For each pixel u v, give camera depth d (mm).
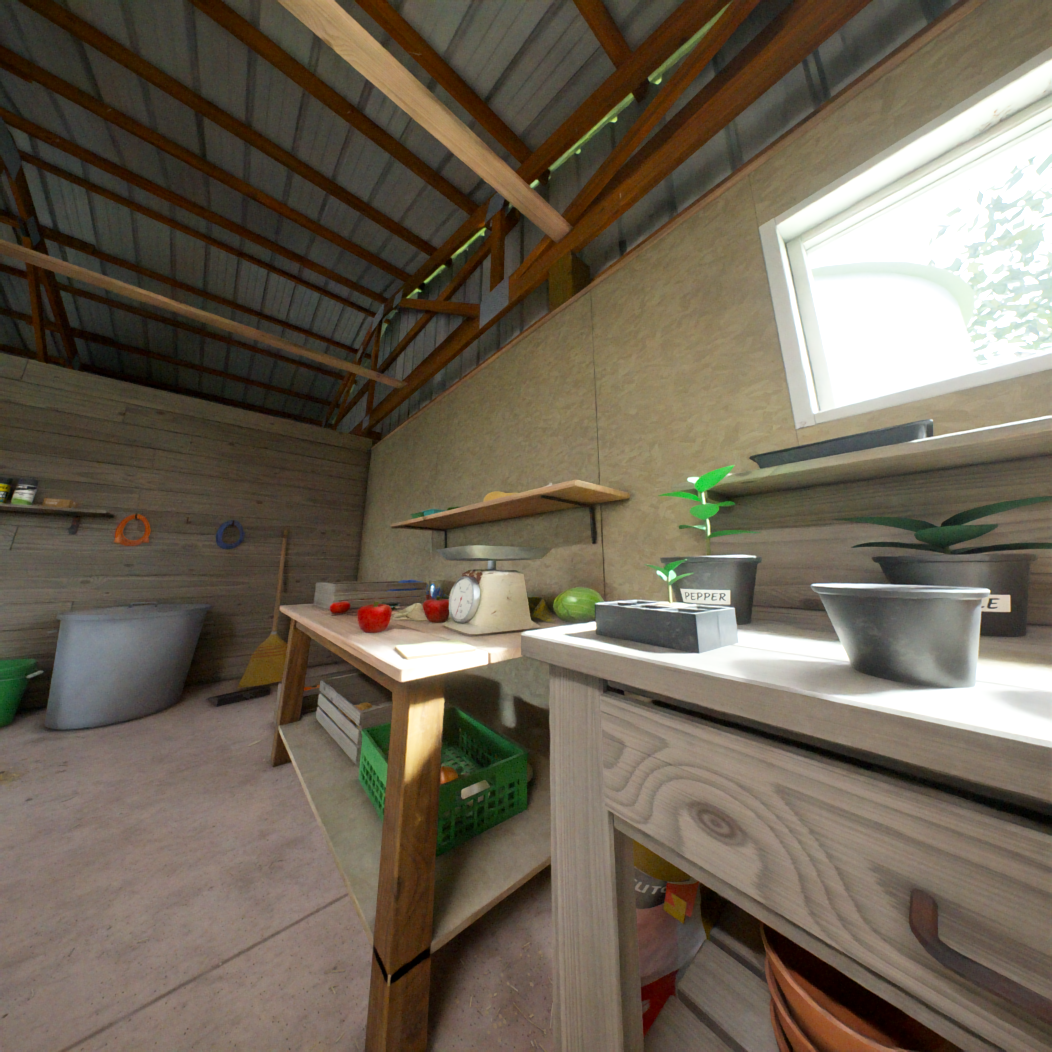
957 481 601
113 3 1619
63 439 2086
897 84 767
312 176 2339
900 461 573
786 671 285
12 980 642
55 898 802
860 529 682
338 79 1782
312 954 686
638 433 1125
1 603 1910
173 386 4543
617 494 1057
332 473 3026
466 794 893
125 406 2277
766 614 649
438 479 2142
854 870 217
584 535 1227
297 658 1436
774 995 366
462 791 907
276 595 2501
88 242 3034
